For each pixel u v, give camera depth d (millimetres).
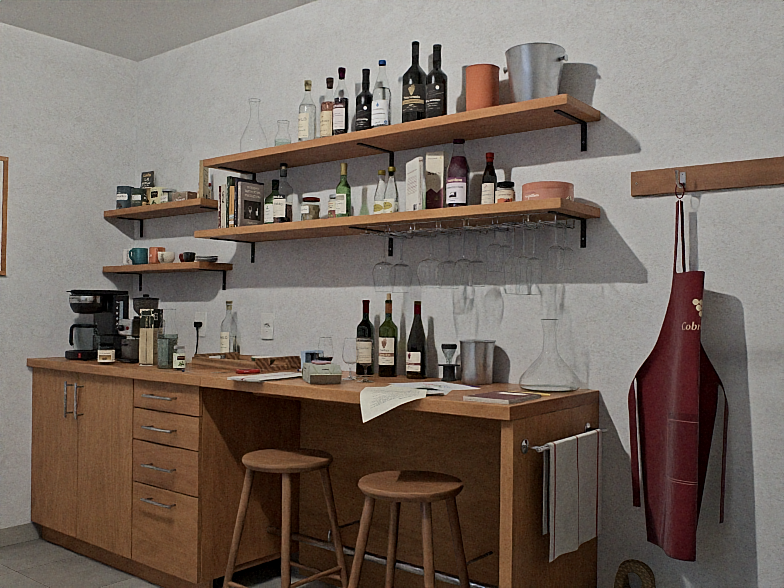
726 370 2306
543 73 2498
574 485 2242
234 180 3415
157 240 4137
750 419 2260
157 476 3136
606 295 2549
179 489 3042
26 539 3788
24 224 3790
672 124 2422
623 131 2523
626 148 2516
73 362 3547
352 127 3272
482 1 2876
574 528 2235
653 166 2458
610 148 2550
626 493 2492
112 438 3349
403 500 2224
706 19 2361
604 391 2547
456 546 2414
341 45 3322
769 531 2219
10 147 3734
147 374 3142
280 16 3568
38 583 3213
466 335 2891
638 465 2429
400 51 3117
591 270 2584
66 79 3962
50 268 3896
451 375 2827
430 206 2860
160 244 4119
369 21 3224
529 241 2733
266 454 2790
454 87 2948
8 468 3722
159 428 3072
